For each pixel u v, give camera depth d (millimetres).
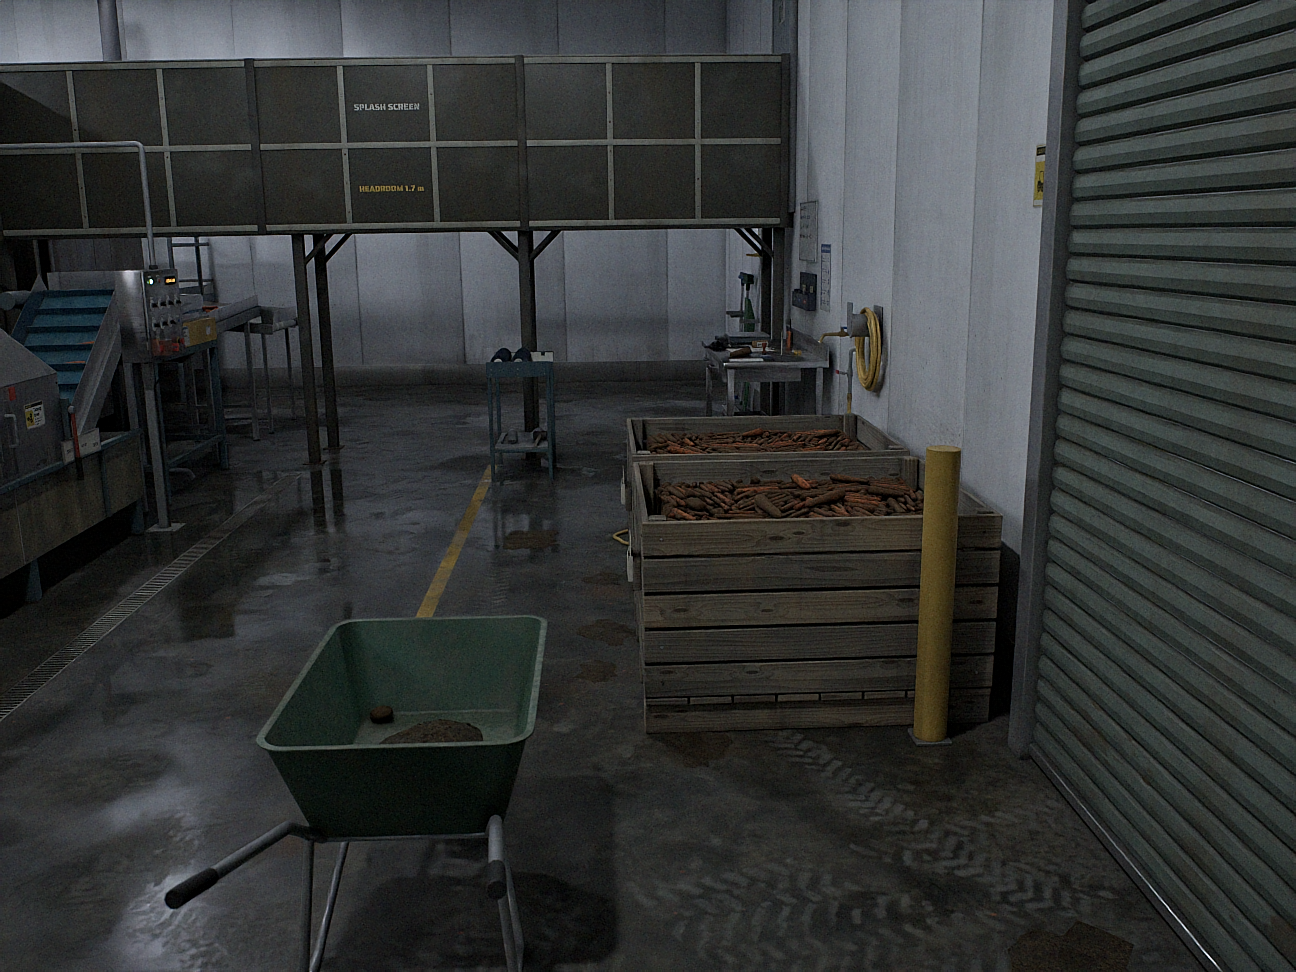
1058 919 2742
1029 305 3716
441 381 12809
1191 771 2587
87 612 5112
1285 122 2167
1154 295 2727
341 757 2374
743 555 3770
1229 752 2421
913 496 4215
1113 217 2920
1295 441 2165
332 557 5957
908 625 3748
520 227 8004
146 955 2640
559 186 7953
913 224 5069
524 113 7825
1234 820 2401
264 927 2750
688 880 2938
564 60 7758
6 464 4964
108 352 6546
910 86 5057
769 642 3738
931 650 3622
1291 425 2201
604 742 3749
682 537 3643
